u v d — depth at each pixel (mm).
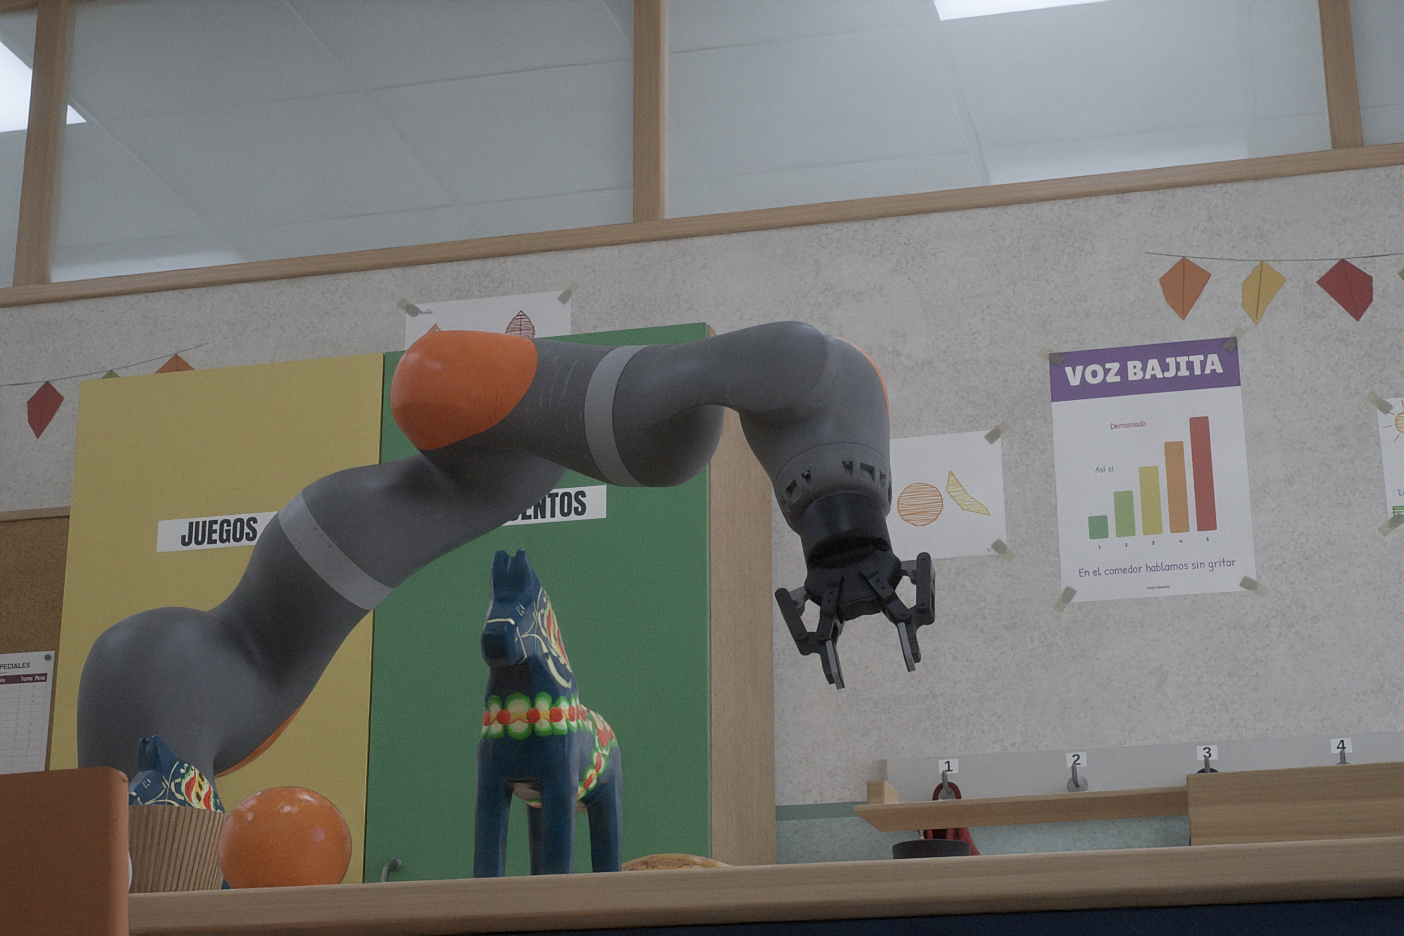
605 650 3501
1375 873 1252
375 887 1374
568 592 3542
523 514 3595
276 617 2458
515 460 2425
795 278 4133
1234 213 3988
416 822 3487
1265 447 3856
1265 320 3920
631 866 1813
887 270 4099
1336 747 3670
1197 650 3782
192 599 3678
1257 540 3814
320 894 1380
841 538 2090
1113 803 1398
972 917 1339
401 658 3570
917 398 4016
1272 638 3761
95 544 3745
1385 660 3712
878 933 1348
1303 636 3751
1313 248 3939
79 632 3704
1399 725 3677
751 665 3733
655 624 3496
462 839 3463
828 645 2050
